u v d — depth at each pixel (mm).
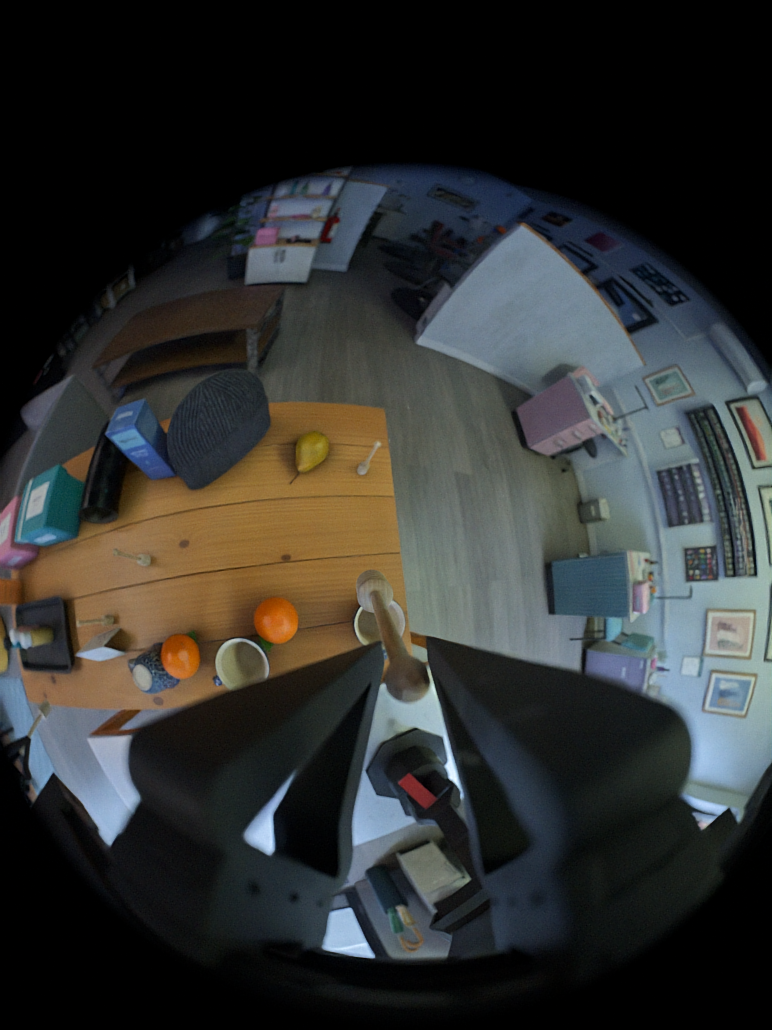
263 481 388
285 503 409
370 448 478
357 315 1178
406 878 1200
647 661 1494
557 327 978
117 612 253
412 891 1049
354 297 1146
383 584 134
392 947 460
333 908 864
